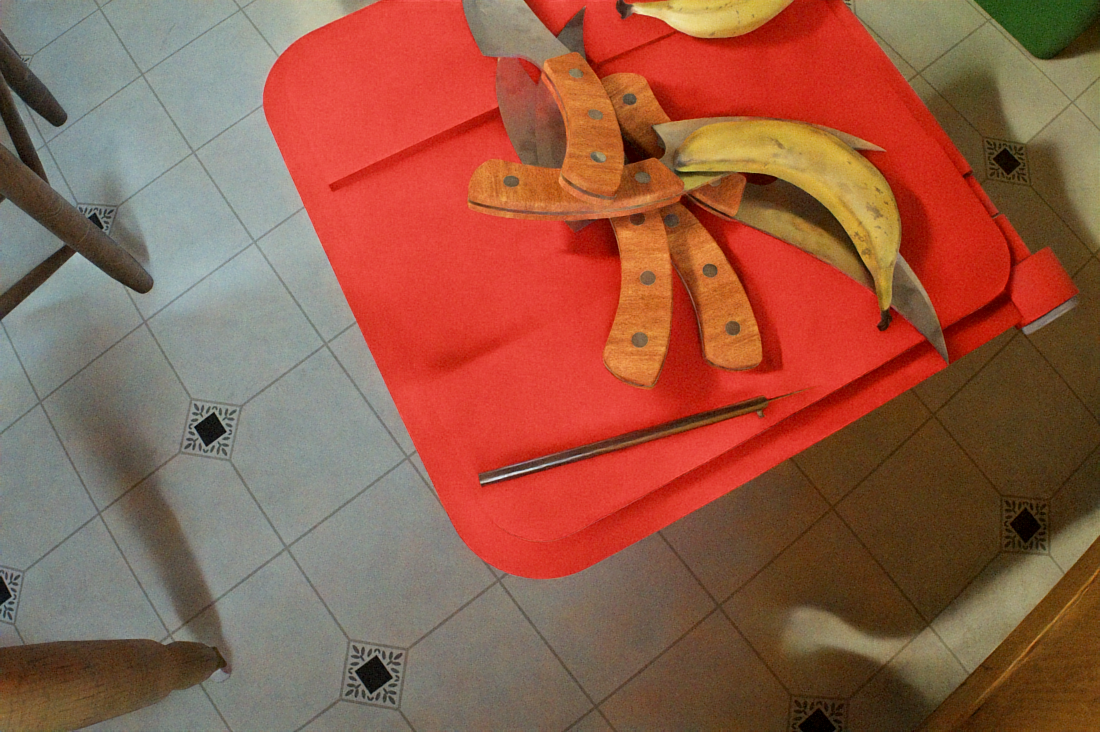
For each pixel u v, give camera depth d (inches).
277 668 31.49
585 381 17.17
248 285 36.38
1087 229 36.28
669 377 17.15
